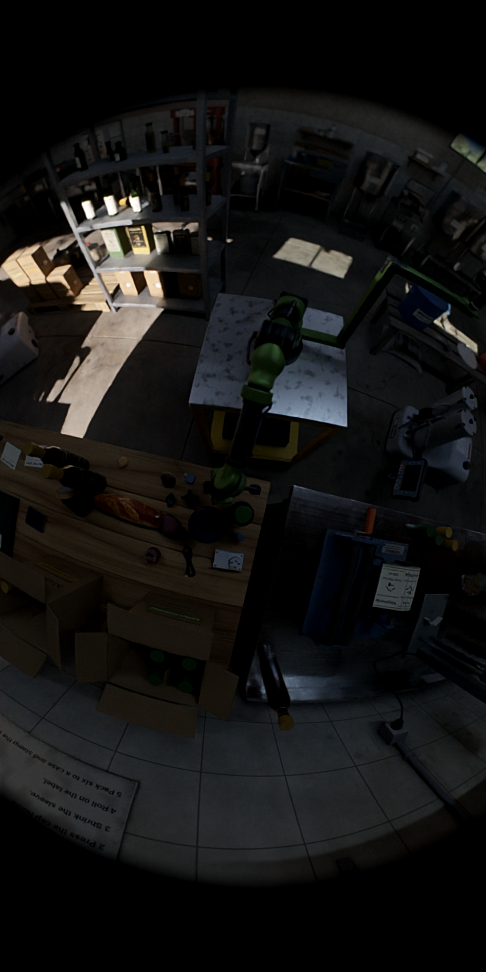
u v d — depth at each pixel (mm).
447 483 1602
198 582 716
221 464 1564
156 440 1522
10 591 384
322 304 1833
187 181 1455
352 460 1690
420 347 1823
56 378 1449
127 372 1538
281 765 338
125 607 671
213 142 864
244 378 774
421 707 544
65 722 271
